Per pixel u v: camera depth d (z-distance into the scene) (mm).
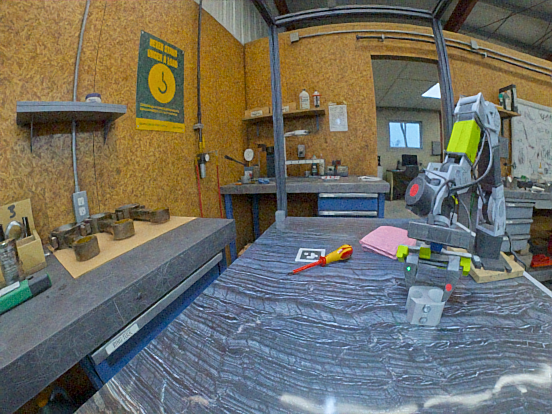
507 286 240
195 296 531
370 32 1708
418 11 560
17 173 332
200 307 379
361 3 3555
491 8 1778
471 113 280
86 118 626
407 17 607
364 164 2044
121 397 162
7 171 288
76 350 172
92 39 565
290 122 2226
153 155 1117
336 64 1923
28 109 296
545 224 1094
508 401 77
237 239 2220
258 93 2279
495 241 308
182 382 214
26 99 323
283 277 482
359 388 196
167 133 1220
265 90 2244
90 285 278
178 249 463
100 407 134
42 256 297
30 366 92
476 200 1295
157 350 261
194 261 495
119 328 266
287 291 426
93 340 209
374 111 1897
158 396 184
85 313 205
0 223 253
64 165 562
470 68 1330
